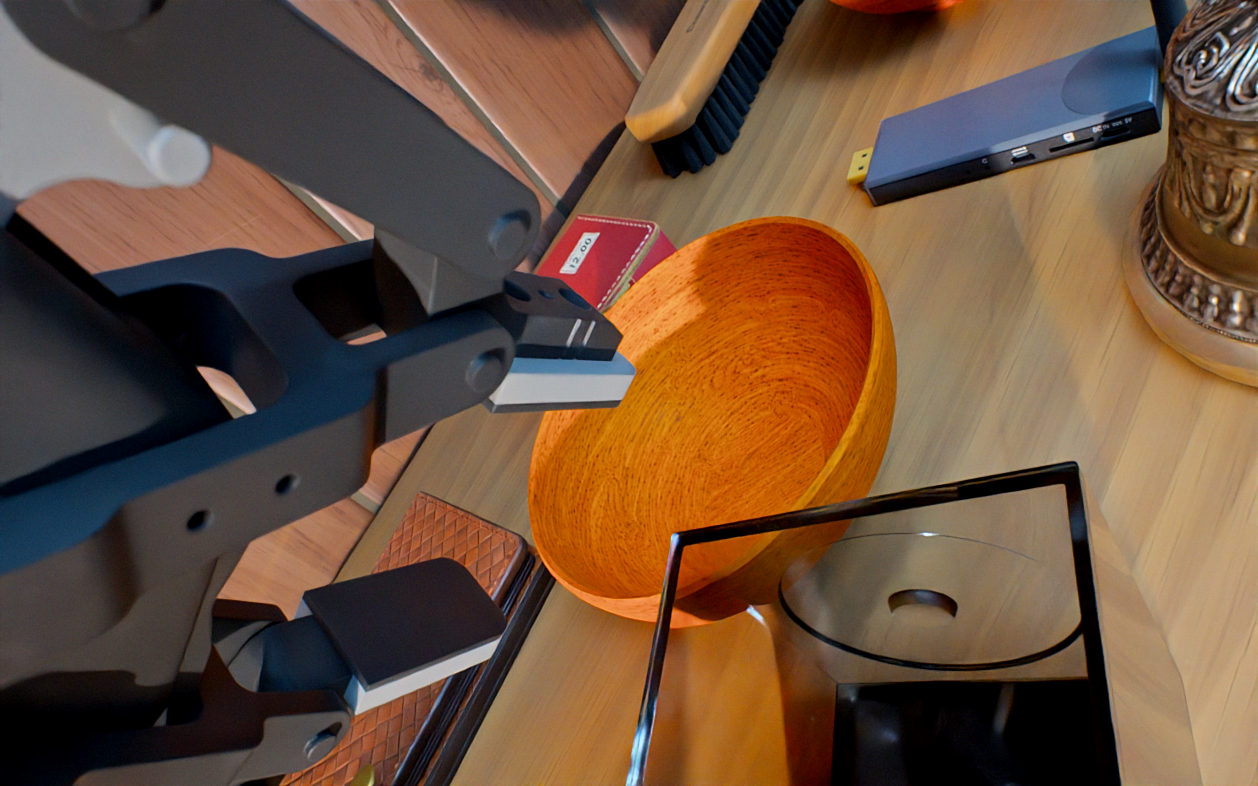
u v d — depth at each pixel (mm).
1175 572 168
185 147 62
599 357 137
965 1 329
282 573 403
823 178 326
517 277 128
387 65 401
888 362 186
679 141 390
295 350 90
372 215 79
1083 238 228
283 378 89
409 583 157
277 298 96
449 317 102
